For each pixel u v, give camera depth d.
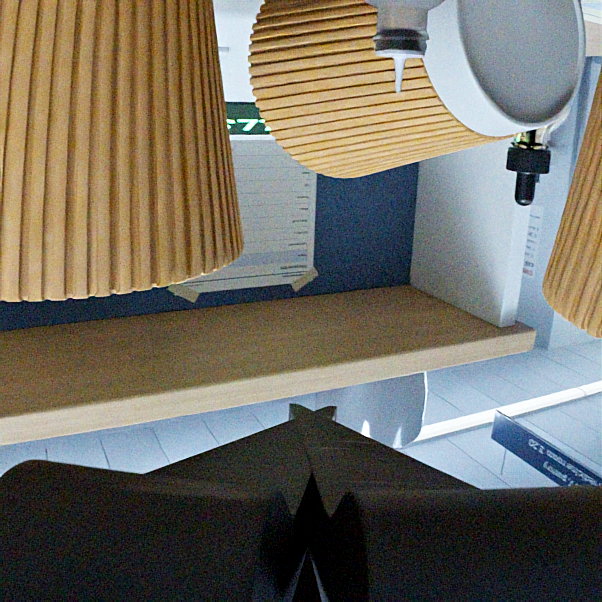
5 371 0.585
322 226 0.827
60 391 0.551
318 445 0.080
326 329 0.729
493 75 0.199
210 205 0.159
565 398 3.908
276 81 0.257
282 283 0.826
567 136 4.408
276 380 0.611
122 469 3.094
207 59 0.155
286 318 0.761
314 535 0.065
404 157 0.256
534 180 0.326
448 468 3.209
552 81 0.216
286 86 0.253
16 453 3.166
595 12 0.341
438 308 0.818
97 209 0.135
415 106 0.216
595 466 3.225
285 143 0.278
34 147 0.128
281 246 0.809
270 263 0.809
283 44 0.248
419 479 0.066
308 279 0.841
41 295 0.134
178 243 0.148
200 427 3.542
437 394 4.047
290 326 0.735
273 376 0.608
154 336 0.690
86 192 0.133
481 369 4.450
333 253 0.846
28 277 0.133
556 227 4.624
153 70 0.138
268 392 0.611
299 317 0.766
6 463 3.069
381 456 0.076
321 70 0.235
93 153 0.133
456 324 0.760
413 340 0.704
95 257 0.137
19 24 0.123
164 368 0.609
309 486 0.067
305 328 0.730
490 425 3.653
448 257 0.828
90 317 0.728
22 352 0.631
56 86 0.127
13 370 0.588
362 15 0.214
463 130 0.218
